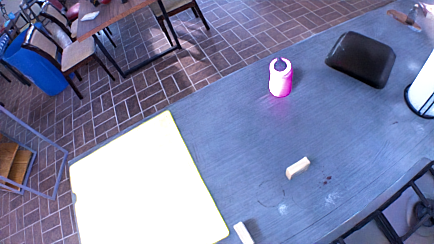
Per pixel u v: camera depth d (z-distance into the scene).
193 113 0.761
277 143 0.649
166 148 0.706
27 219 1.682
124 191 0.656
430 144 0.538
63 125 2.197
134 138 0.750
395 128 0.591
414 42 0.742
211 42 2.359
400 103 0.627
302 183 0.576
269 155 0.635
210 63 2.191
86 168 0.727
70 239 1.524
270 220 0.545
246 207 0.574
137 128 0.770
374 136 0.595
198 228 0.563
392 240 0.431
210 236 0.547
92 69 2.594
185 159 0.674
